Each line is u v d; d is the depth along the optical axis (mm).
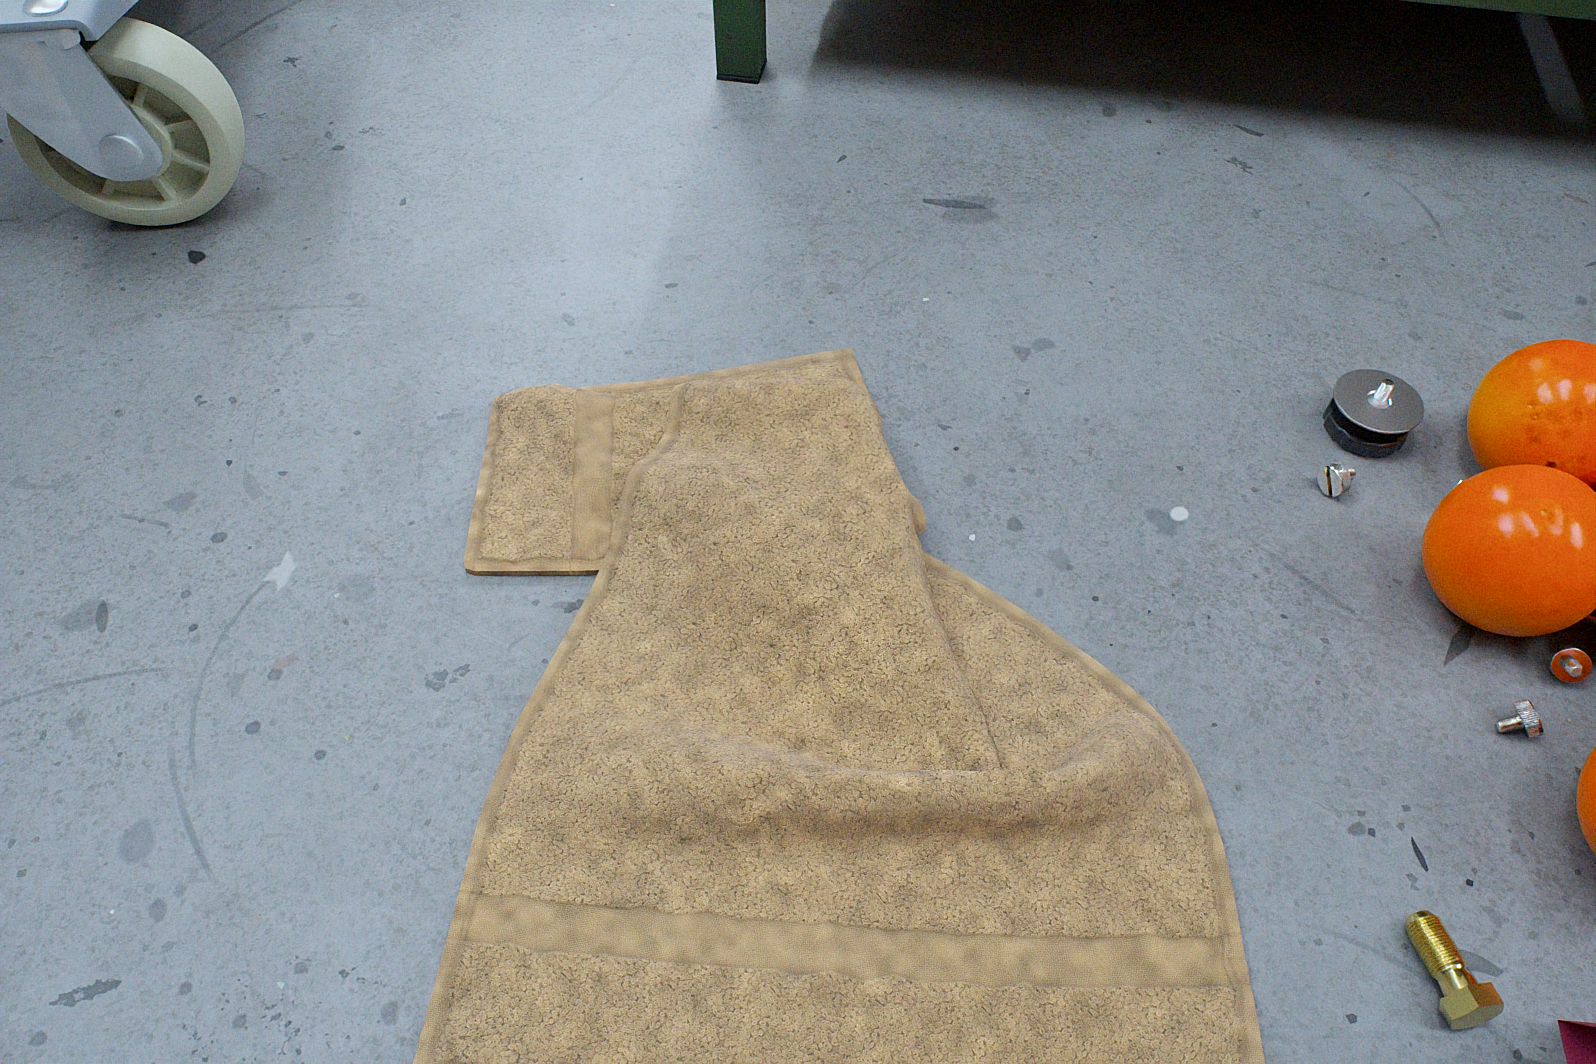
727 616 530
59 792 486
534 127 780
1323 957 453
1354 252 715
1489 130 796
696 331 662
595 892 459
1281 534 580
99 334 653
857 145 774
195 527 571
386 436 610
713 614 533
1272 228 727
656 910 456
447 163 754
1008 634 536
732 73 812
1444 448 617
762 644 522
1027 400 633
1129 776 473
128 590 548
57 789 487
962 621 540
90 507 578
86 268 686
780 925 453
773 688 515
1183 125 794
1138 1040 430
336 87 805
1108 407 631
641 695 513
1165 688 525
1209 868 470
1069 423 623
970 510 586
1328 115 804
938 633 512
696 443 581
